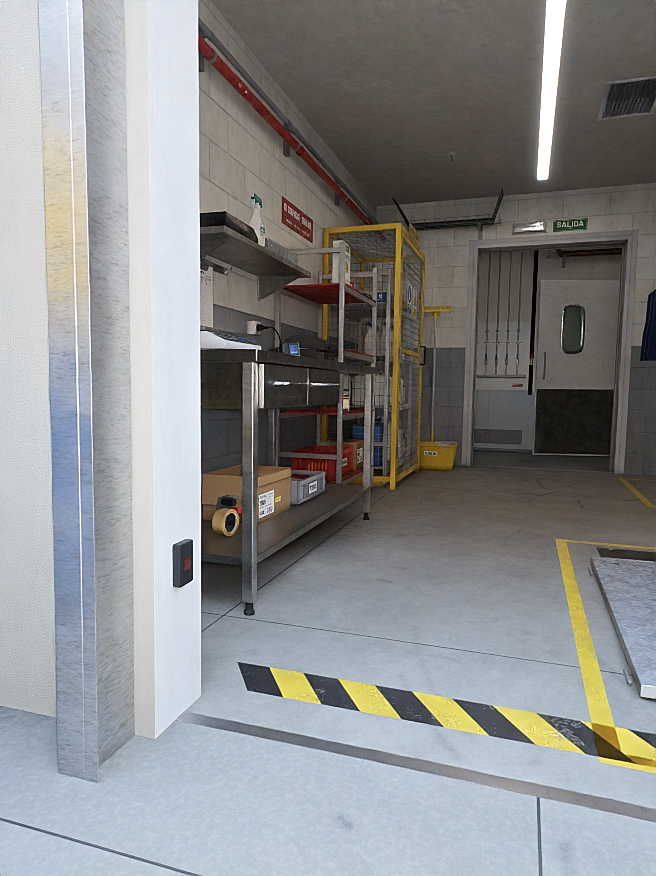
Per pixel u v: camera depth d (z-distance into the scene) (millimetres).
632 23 3142
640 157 4915
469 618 2079
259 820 1102
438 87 3811
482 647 1848
